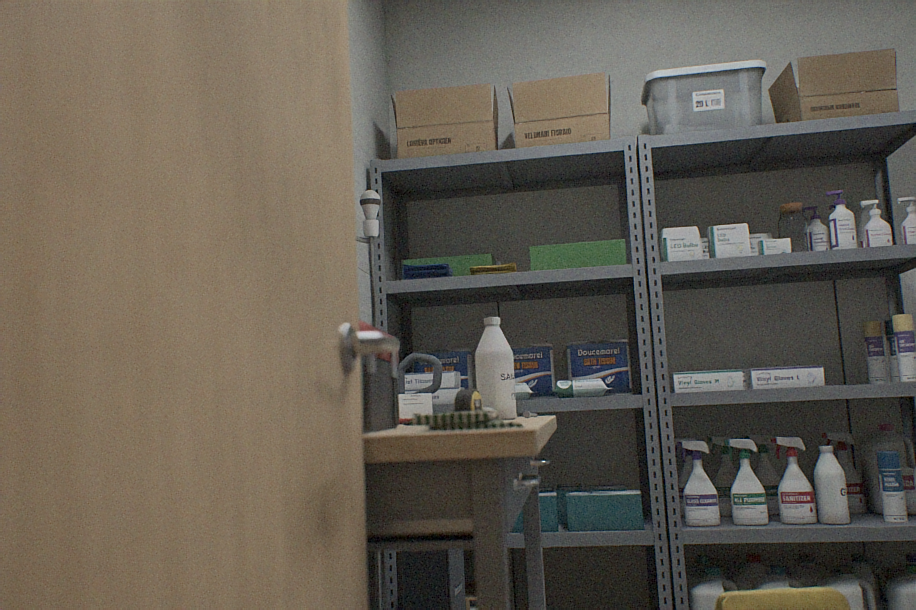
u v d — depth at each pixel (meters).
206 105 0.739
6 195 0.469
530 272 2.807
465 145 2.984
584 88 2.929
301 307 0.960
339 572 1.042
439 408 2.797
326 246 1.076
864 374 3.056
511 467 1.411
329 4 1.172
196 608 0.660
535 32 3.380
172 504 0.631
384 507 1.253
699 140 2.778
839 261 2.673
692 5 3.302
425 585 2.448
